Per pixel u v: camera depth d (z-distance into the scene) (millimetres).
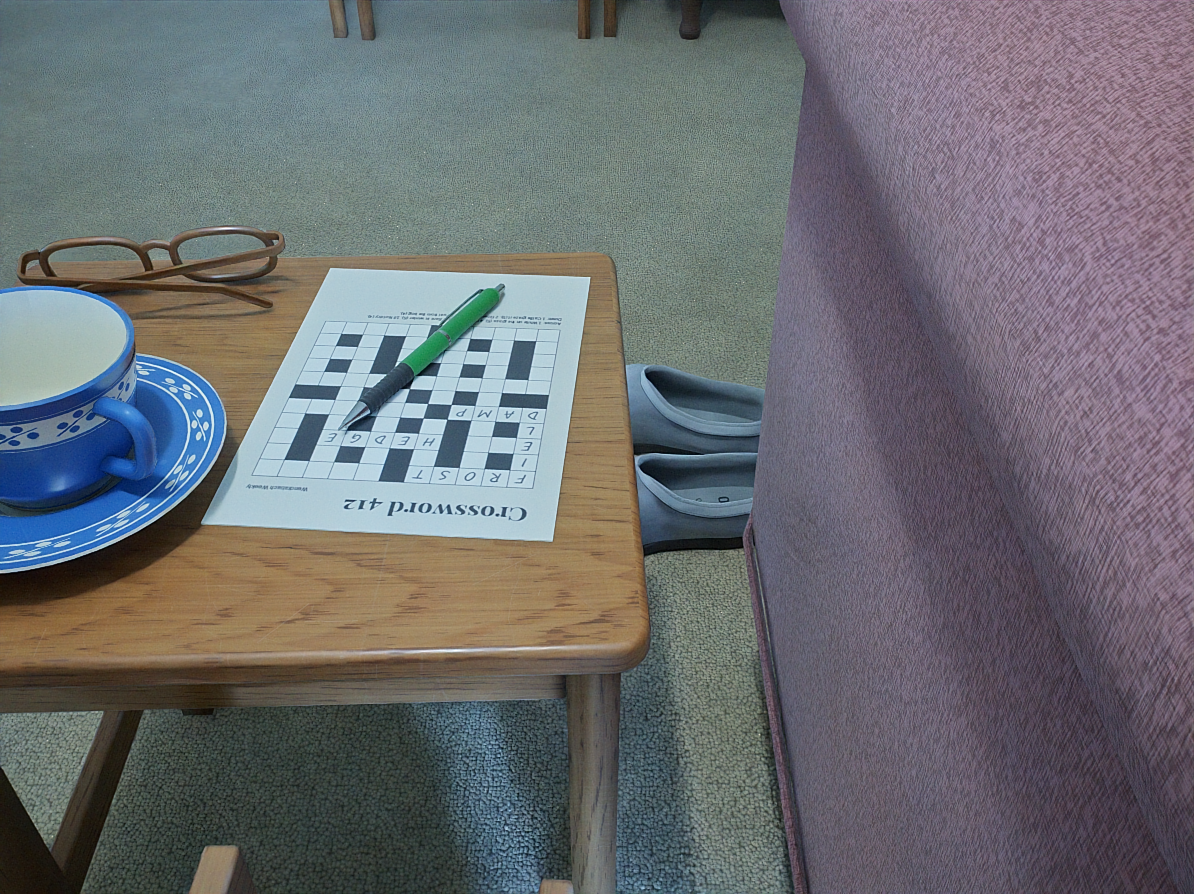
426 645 400
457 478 471
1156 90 201
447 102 1744
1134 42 215
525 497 461
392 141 1629
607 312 575
